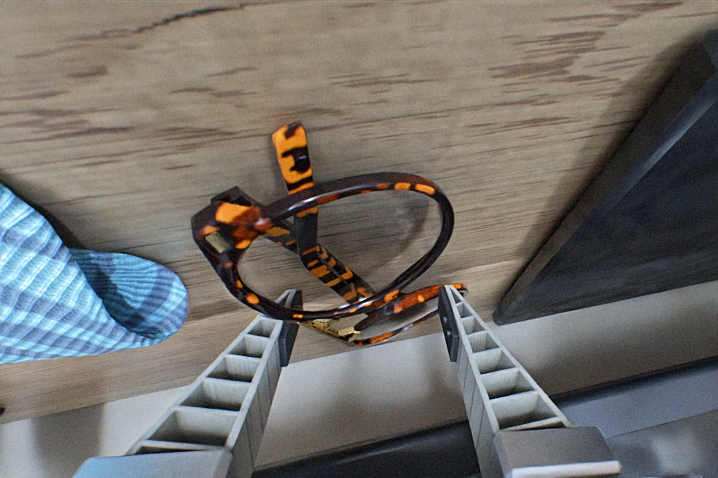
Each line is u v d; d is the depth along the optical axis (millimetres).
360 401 342
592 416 140
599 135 104
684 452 138
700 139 90
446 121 86
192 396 95
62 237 94
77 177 77
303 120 76
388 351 357
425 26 63
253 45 60
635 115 99
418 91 76
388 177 87
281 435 329
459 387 351
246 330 118
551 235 169
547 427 96
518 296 215
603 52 77
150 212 93
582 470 82
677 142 89
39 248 81
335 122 79
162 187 85
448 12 62
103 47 55
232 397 100
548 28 69
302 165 82
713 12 74
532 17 66
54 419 321
